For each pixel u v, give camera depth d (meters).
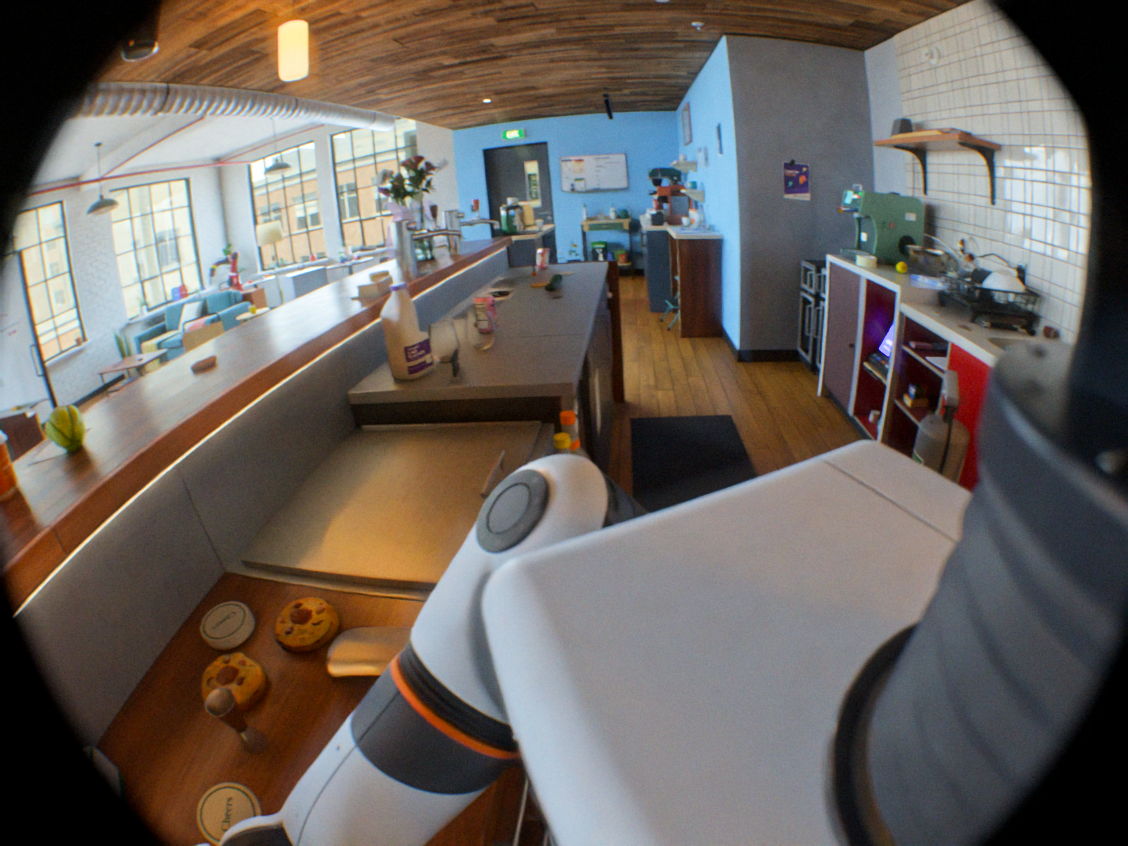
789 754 0.084
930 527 0.143
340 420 1.226
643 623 0.126
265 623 0.659
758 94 3.005
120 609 0.507
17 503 0.442
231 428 0.821
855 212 2.478
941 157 2.174
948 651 0.057
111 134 3.427
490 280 2.622
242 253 7.992
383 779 0.212
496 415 1.251
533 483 0.260
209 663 0.569
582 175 7.075
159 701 0.483
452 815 0.228
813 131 3.065
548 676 0.114
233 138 6.140
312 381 1.102
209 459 0.757
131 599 0.534
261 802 0.384
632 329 4.889
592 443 1.715
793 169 3.214
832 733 0.084
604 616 0.130
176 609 0.628
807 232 3.401
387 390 1.252
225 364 0.971
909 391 2.081
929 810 0.050
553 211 7.362
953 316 1.754
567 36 2.950
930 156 2.290
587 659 0.117
